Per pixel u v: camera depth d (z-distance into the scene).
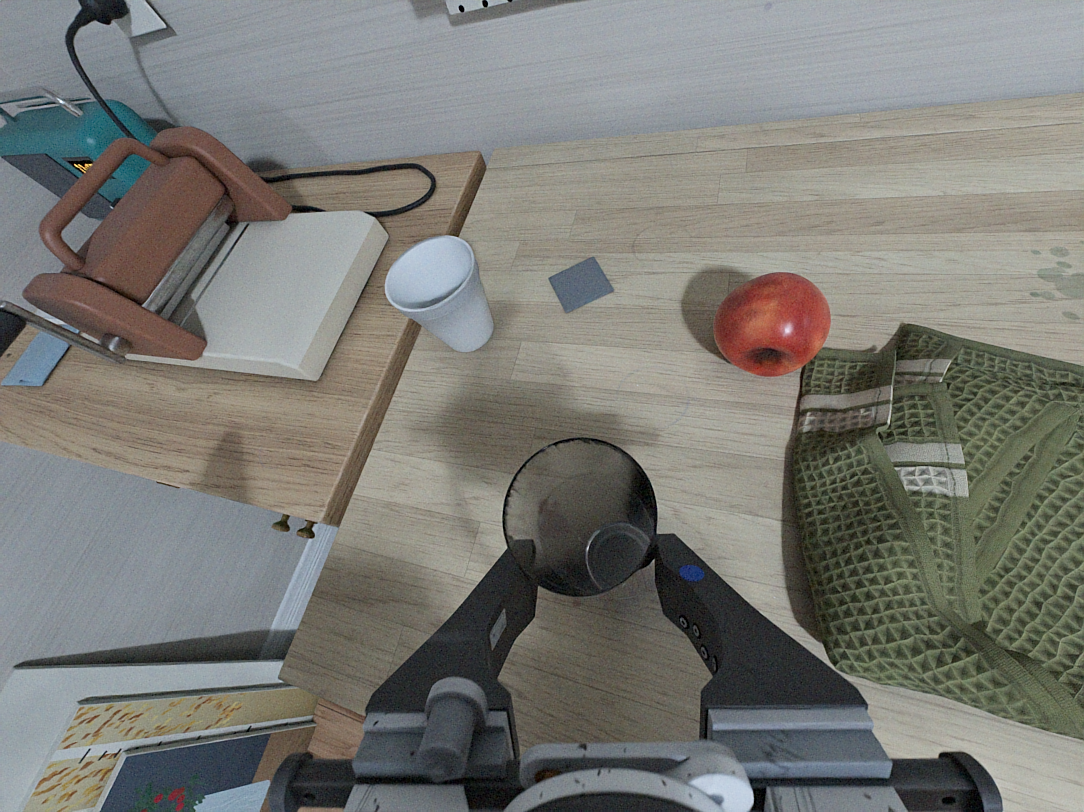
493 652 0.153
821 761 0.103
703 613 0.150
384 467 0.380
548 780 0.091
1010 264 0.317
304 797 0.114
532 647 0.288
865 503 0.246
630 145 0.481
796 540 0.276
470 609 0.155
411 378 0.416
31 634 0.728
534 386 0.376
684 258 0.395
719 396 0.330
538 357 0.389
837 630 0.226
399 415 0.400
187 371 0.508
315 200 0.599
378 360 0.437
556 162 0.502
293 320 0.428
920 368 0.279
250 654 1.118
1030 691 0.183
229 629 1.057
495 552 0.322
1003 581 0.222
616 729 0.257
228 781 0.942
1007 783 0.209
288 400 0.445
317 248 0.470
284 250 0.485
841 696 0.114
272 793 0.111
